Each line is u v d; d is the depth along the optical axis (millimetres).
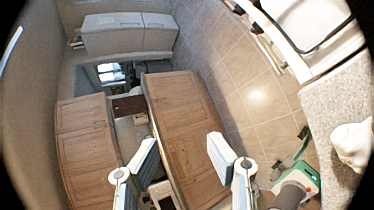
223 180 68
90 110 1216
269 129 984
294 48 129
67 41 1619
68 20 1314
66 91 1380
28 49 561
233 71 1244
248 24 302
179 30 2054
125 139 1529
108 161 1096
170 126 1283
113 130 1453
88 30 1253
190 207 997
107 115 1292
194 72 1816
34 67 724
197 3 1428
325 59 98
